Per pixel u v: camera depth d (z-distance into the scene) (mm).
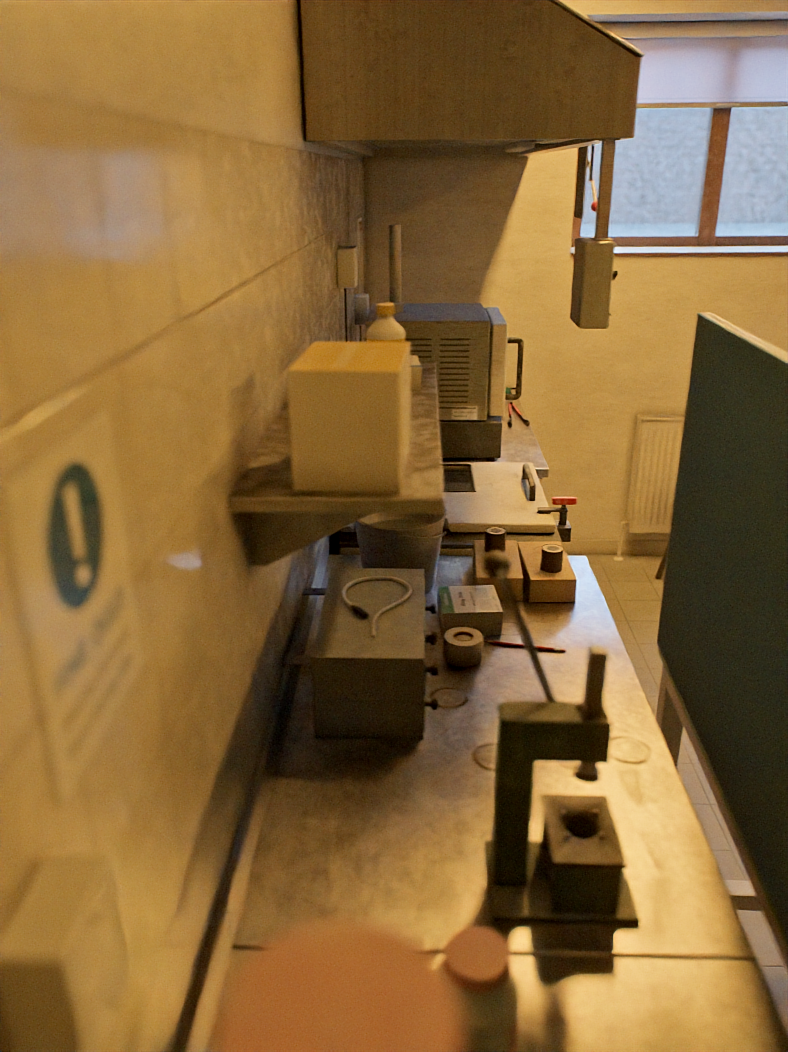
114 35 761
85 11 695
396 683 1543
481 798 1438
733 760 1393
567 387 4174
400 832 1365
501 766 1164
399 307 3098
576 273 2098
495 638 1932
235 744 1234
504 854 1221
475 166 3816
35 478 585
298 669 1782
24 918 550
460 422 3057
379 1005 365
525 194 3853
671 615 1781
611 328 4061
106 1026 589
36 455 591
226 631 1173
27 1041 549
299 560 1872
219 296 1121
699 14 3606
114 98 762
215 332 1101
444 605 1951
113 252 736
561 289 4002
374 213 3905
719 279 3961
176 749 935
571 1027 1052
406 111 1913
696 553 1613
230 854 1205
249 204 1312
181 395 947
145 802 830
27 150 575
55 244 620
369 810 1413
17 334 563
